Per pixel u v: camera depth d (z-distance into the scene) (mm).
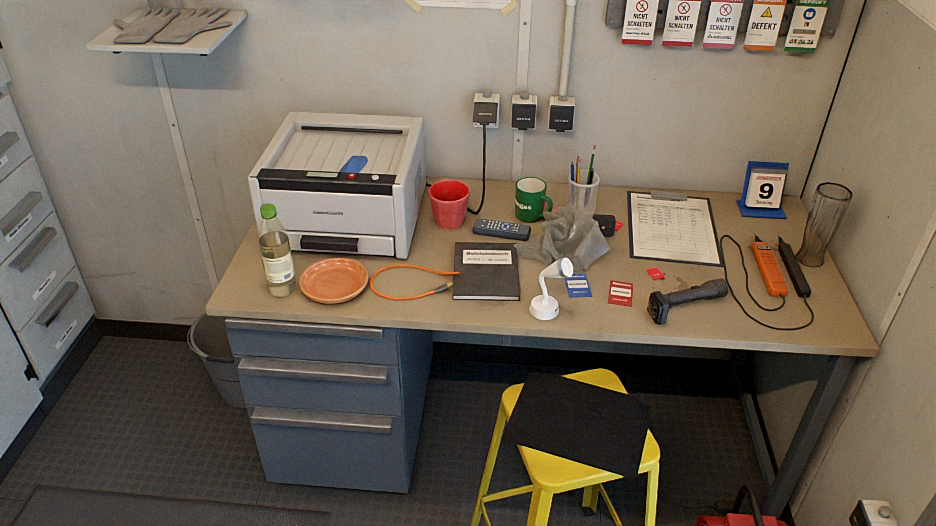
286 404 1854
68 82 2013
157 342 2606
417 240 1842
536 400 1545
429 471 2172
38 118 2092
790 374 2044
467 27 1825
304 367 1736
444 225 1874
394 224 1705
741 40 1784
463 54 1870
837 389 1658
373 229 1717
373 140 1870
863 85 1695
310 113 1932
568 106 1864
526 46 1839
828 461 1766
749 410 2203
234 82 1972
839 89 1826
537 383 1585
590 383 1587
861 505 1467
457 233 1868
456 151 2045
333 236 1737
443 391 2432
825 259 1792
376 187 1646
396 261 1770
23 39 1943
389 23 1836
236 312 1628
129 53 1944
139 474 2149
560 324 1592
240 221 2260
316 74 1938
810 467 1869
